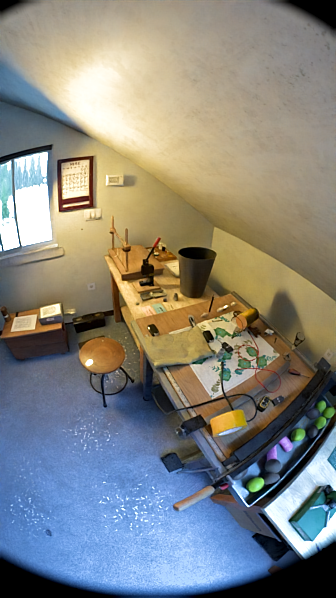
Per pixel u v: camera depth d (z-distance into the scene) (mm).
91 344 1299
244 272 1950
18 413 1059
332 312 1002
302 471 260
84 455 906
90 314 2033
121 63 253
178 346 819
